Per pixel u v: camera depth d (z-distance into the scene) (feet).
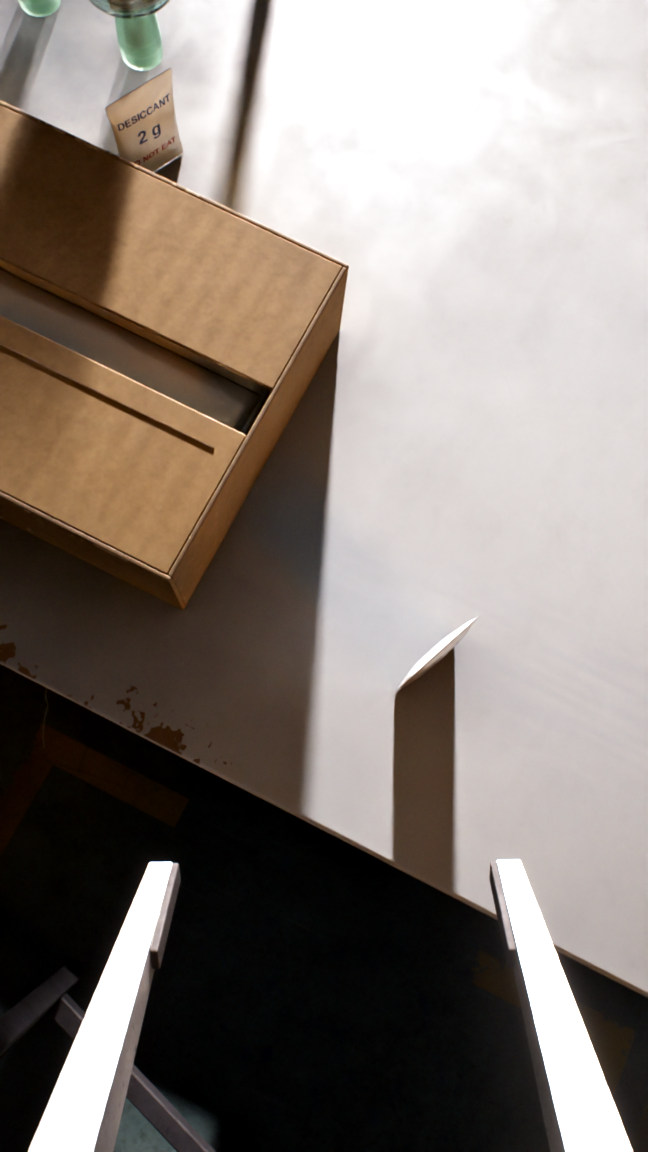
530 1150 3.385
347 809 1.128
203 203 1.156
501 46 1.457
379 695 1.168
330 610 1.194
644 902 1.121
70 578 1.183
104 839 3.580
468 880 1.115
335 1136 3.356
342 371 1.287
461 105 1.422
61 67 1.393
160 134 1.286
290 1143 3.341
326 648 1.180
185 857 3.581
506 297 1.335
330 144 1.387
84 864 3.550
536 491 1.257
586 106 1.436
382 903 3.582
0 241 1.123
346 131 1.395
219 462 1.064
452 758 1.153
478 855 1.123
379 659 1.180
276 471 1.240
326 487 1.239
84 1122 0.591
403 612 1.199
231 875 3.574
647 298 1.350
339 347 1.296
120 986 0.696
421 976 3.521
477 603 1.209
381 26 1.452
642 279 1.358
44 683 1.146
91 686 1.148
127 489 1.048
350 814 1.126
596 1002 3.536
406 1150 3.359
